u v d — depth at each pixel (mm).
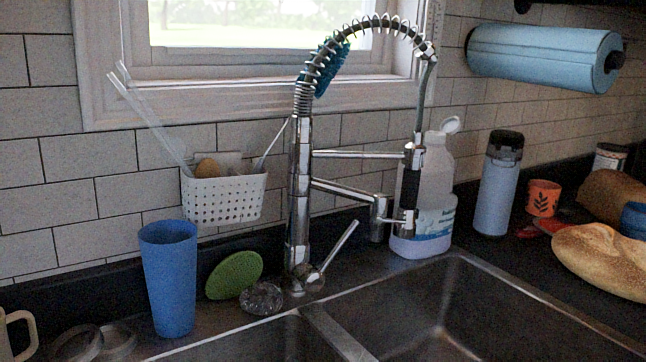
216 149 721
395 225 786
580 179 1484
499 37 893
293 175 717
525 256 977
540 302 812
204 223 675
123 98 605
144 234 642
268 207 814
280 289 796
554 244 951
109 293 666
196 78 718
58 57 554
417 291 935
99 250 661
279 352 757
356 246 946
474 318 947
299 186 721
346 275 858
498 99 1113
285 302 764
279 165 799
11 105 540
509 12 1034
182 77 709
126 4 630
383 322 900
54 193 601
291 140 707
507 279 874
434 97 976
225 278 754
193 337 665
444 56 953
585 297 830
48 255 620
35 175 580
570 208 1270
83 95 567
